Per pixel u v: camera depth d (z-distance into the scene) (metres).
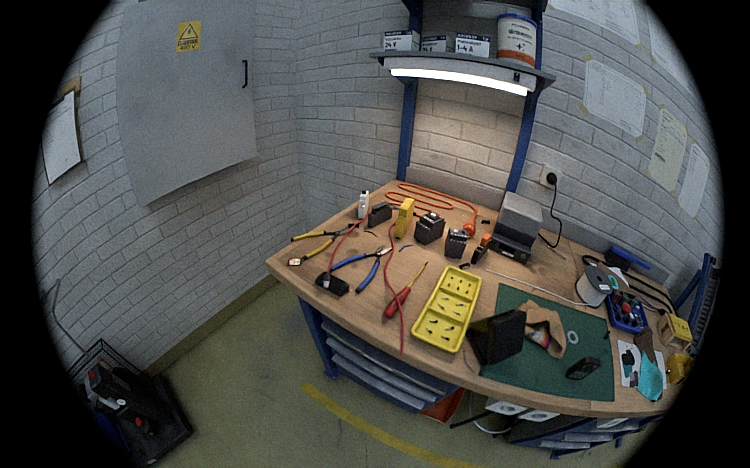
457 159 0.818
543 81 0.325
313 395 0.850
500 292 0.424
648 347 0.155
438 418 0.757
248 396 0.753
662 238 0.319
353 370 0.681
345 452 0.592
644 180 0.348
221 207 0.965
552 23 0.335
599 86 0.350
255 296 1.352
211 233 0.946
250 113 0.759
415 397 0.586
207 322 0.998
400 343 0.329
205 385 0.709
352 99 0.938
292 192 1.404
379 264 0.490
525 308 0.364
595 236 0.540
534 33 0.297
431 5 0.533
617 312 0.302
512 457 0.457
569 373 0.212
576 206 0.597
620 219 0.475
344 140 1.076
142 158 0.408
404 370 0.461
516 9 0.382
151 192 0.480
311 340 1.146
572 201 0.602
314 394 0.856
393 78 0.789
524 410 0.247
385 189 0.853
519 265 0.502
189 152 0.583
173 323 0.764
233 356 0.936
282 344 1.089
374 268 0.469
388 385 0.635
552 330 0.287
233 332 1.077
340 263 0.475
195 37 0.370
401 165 0.904
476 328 0.315
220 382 0.765
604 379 0.174
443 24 0.563
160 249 0.675
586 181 0.537
